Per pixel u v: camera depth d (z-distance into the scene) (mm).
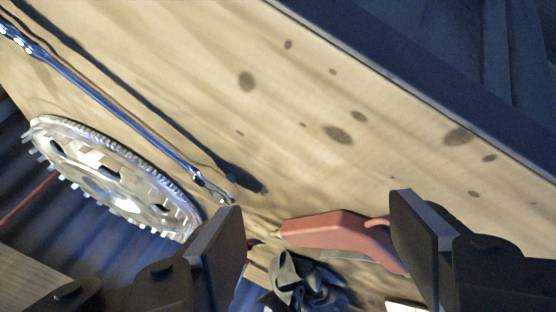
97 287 64
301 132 204
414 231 80
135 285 62
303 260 410
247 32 157
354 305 509
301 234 292
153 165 368
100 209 798
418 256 79
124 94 260
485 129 149
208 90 208
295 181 259
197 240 82
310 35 144
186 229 473
